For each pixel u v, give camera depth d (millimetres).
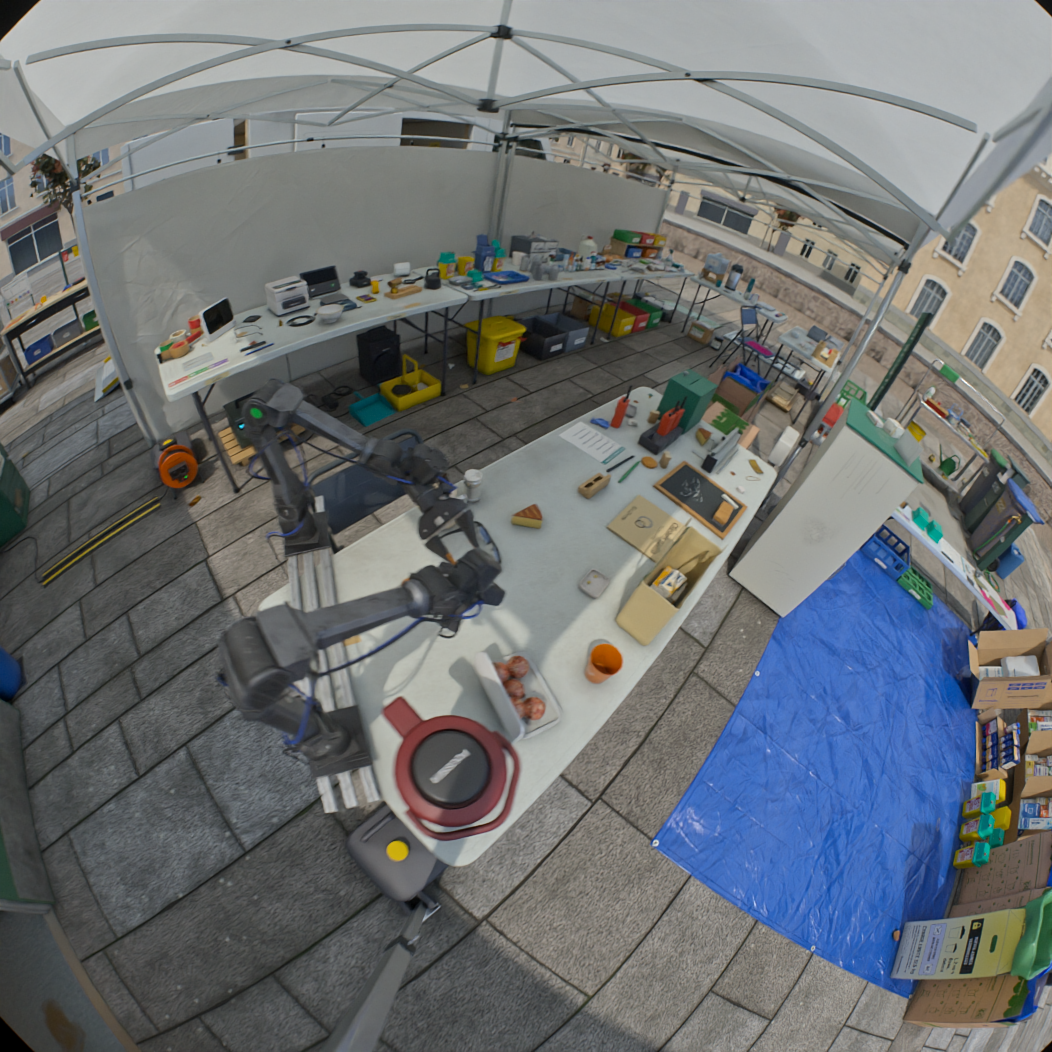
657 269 3919
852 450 1358
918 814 1268
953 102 266
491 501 1194
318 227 1971
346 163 1774
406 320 2499
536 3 944
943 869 1020
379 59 1236
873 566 2464
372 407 2598
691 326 4568
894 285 1370
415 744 456
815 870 1135
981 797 1152
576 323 3675
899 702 1731
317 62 1067
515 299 3770
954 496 3506
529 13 1040
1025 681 1345
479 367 3089
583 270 3208
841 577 2318
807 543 1699
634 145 1844
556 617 981
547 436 1448
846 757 1501
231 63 758
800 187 1478
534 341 3334
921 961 602
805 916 995
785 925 978
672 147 1740
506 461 1321
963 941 492
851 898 1021
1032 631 1443
